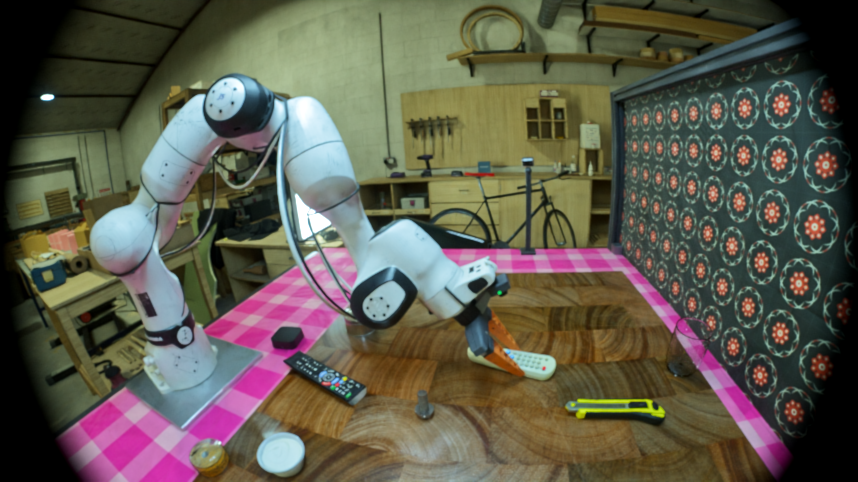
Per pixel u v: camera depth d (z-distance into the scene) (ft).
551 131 10.690
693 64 1.380
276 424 1.355
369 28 11.270
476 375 1.757
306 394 1.619
